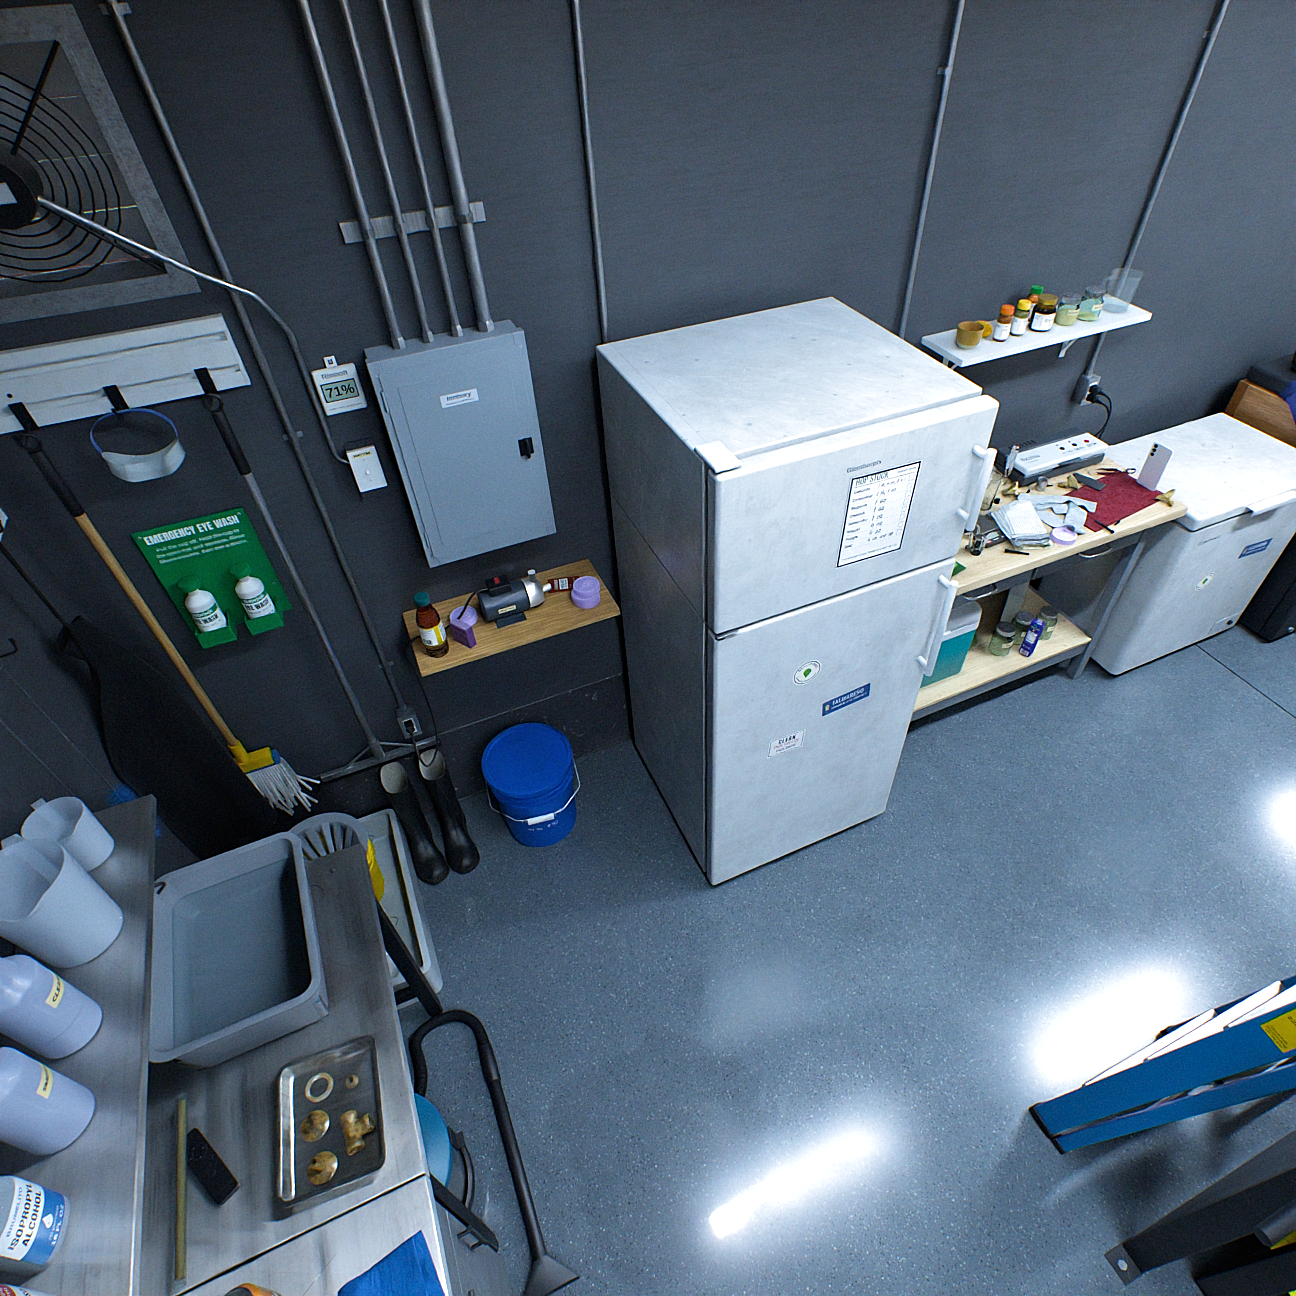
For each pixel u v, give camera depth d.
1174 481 2.921
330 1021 1.565
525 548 2.404
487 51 1.575
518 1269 1.992
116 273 1.600
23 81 1.435
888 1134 2.179
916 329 2.474
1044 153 2.253
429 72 1.524
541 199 1.791
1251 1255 1.813
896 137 2.040
